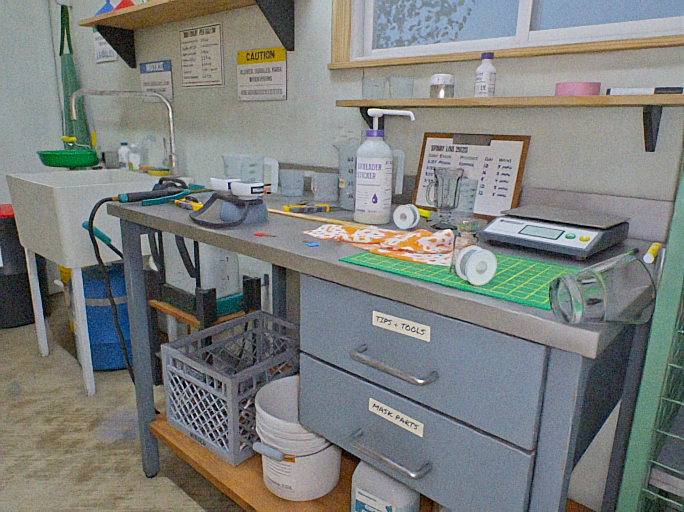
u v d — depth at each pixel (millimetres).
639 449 701
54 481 1602
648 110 980
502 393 693
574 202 1182
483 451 730
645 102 960
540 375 652
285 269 1902
